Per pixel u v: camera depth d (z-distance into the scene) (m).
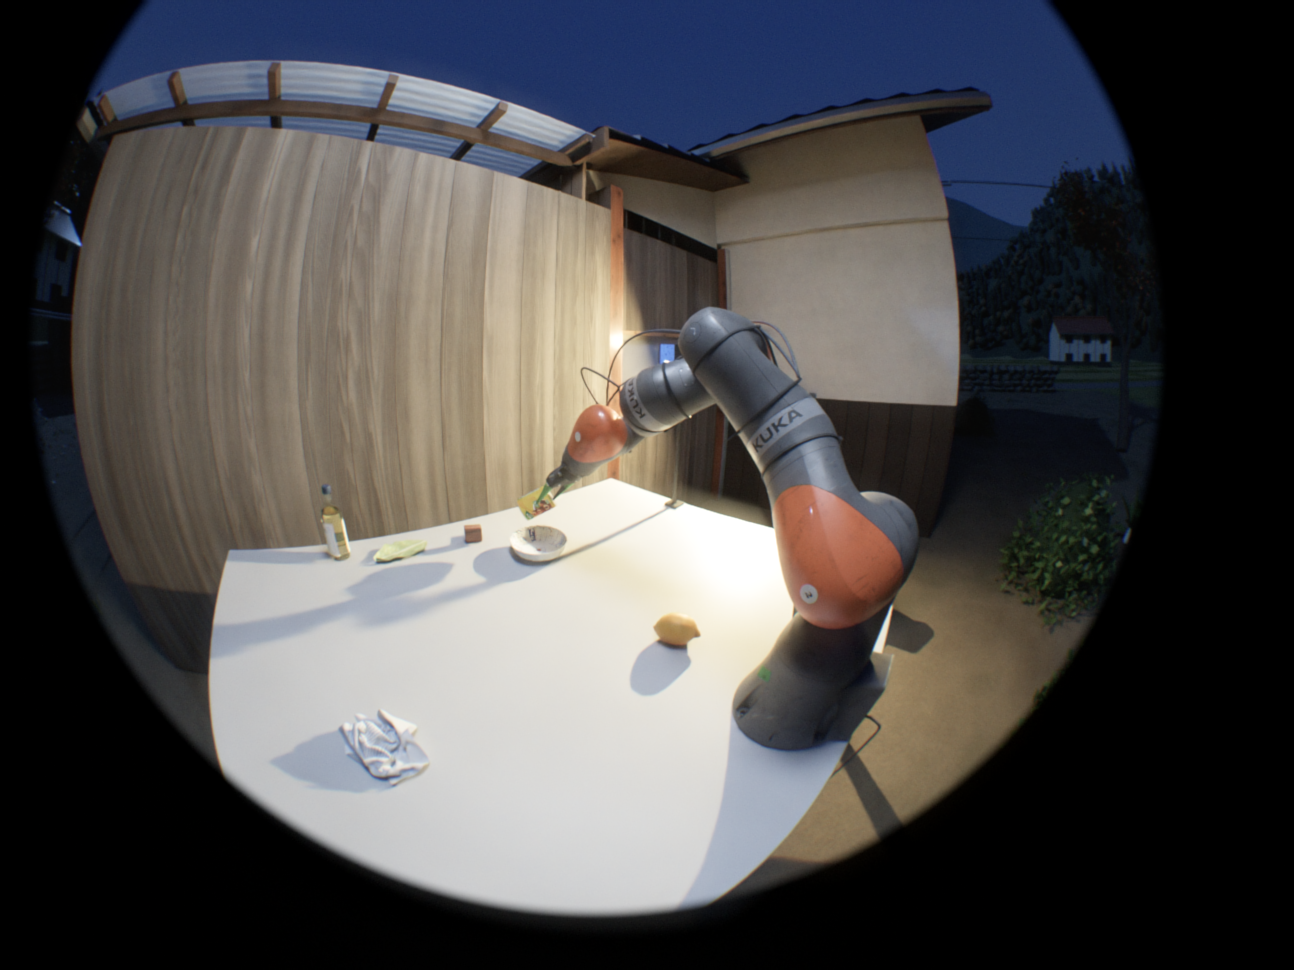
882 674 0.240
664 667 0.504
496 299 1.422
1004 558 0.832
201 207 0.587
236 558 0.521
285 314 0.860
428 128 1.195
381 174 1.060
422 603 0.650
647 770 0.254
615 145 1.674
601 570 0.884
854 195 2.128
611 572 0.873
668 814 0.155
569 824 0.142
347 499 0.984
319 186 0.903
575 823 0.145
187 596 0.393
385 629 0.523
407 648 0.486
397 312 1.143
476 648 0.536
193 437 0.592
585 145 1.605
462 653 0.512
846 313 2.312
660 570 0.876
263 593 0.457
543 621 0.654
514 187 1.461
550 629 0.627
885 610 0.294
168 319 0.532
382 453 1.093
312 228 0.906
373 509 1.048
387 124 1.092
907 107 1.194
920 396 1.846
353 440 1.021
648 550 0.991
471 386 1.348
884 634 0.423
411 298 1.178
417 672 0.426
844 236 2.292
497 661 0.507
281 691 0.221
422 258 1.200
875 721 0.206
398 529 1.106
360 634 0.480
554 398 1.629
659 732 0.337
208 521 0.579
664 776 0.237
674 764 0.261
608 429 0.784
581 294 1.737
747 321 0.587
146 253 0.431
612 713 0.389
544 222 1.578
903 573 0.252
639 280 2.329
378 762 0.170
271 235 0.803
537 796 0.196
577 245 1.716
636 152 1.823
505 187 1.430
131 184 0.303
